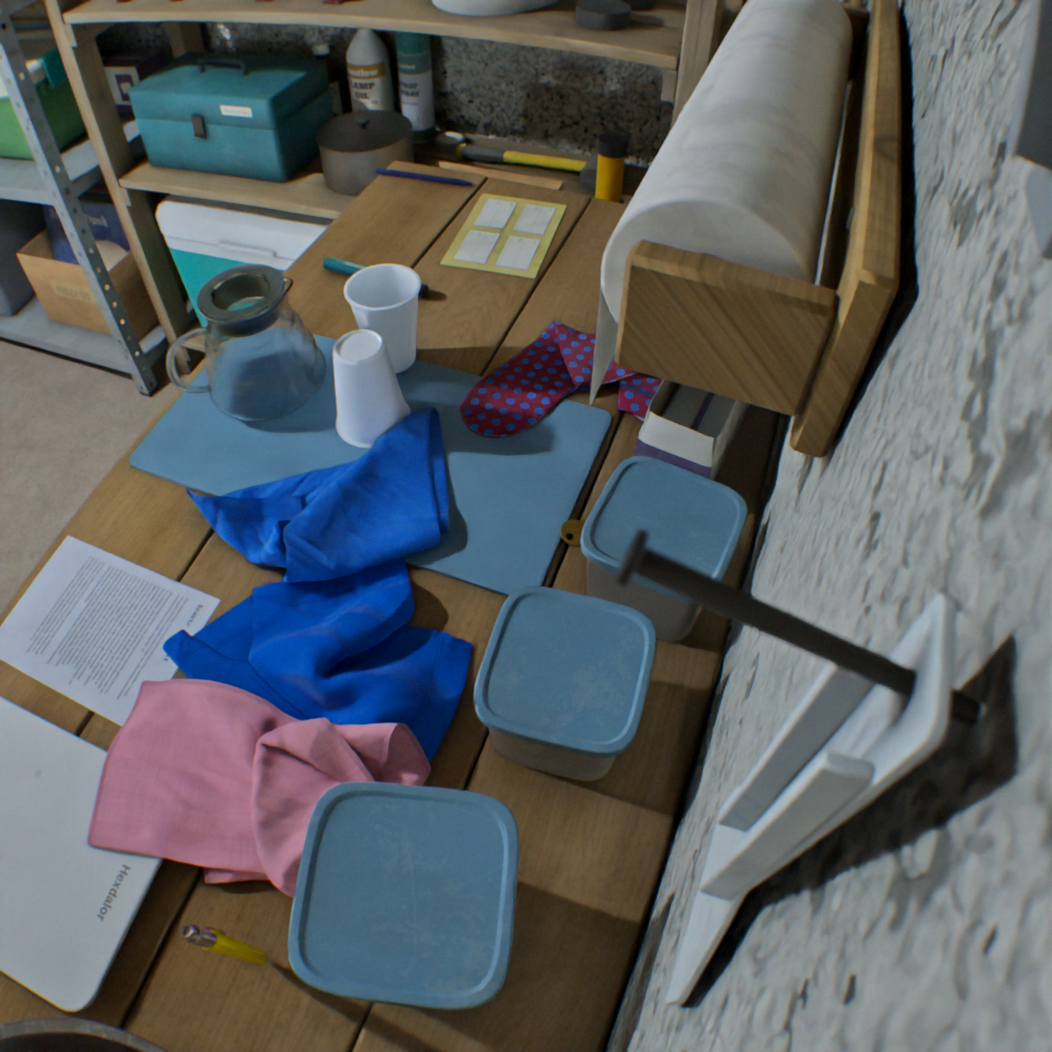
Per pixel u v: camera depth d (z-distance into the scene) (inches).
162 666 22.15
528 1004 17.21
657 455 25.21
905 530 7.71
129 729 20.51
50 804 18.76
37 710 21.06
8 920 16.81
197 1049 16.07
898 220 11.30
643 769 20.84
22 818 18.45
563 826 19.88
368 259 34.04
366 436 26.82
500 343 30.90
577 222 36.40
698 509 21.93
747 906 8.47
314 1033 16.55
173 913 18.03
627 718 18.25
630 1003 16.08
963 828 4.30
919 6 16.67
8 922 16.78
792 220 11.89
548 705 18.41
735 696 16.62
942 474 6.92
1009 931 3.29
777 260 11.84
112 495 25.92
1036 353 5.10
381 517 24.93
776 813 5.48
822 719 5.80
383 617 22.39
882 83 14.66
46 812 18.62
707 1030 7.95
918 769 5.34
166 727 20.60
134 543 24.74
